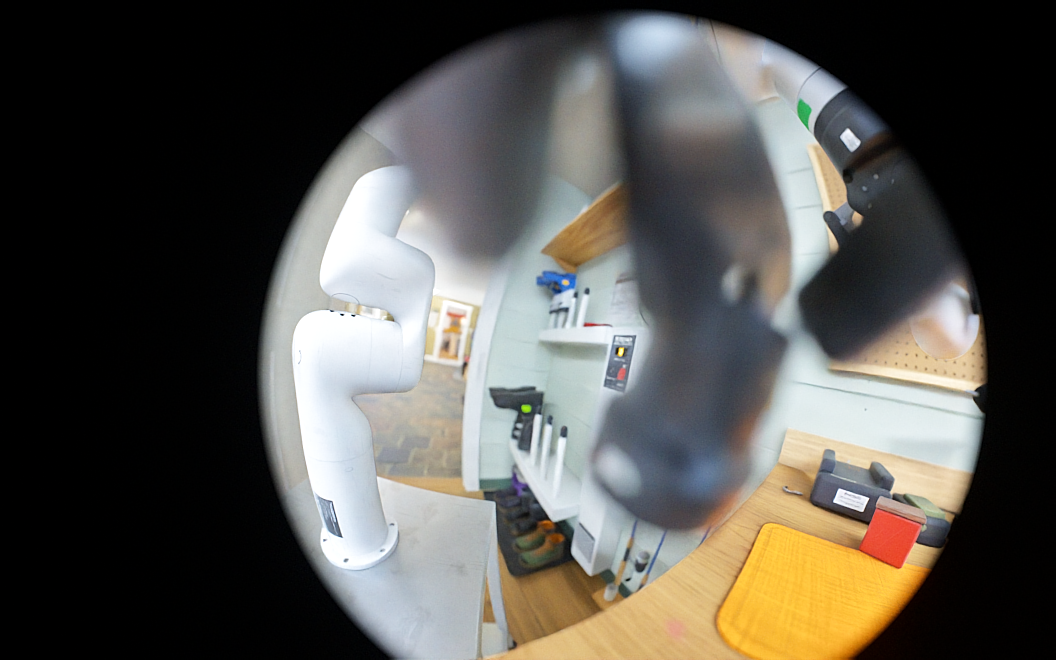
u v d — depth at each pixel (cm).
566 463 122.2
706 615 8.8
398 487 26.7
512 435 128.9
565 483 100.3
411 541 18.3
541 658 5.1
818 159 34.0
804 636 5.2
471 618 12.5
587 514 80.2
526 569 76.9
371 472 15.4
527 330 140.4
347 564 8.3
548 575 77.9
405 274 17.3
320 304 42.4
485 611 47.8
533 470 104.4
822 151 32.1
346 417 12.3
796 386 45.4
